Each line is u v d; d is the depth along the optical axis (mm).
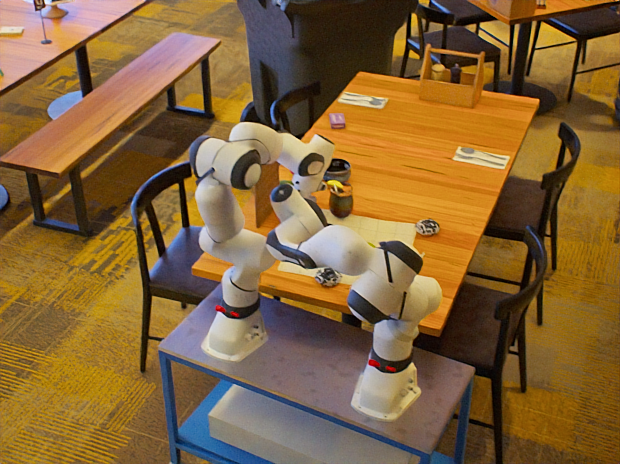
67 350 3764
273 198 2507
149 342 3798
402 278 2155
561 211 4623
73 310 3983
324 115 3930
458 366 2758
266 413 3010
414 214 3257
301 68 4533
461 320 3182
